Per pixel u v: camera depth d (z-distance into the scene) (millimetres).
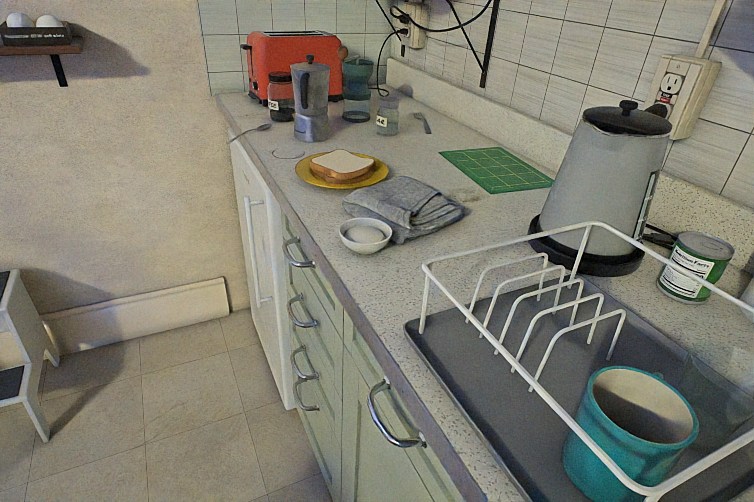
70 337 1672
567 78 982
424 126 1253
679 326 604
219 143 1562
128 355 1710
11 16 1119
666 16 776
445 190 928
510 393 490
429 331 565
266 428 1478
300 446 1430
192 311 1840
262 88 1321
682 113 741
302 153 1060
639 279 693
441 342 550
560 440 444
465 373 510
